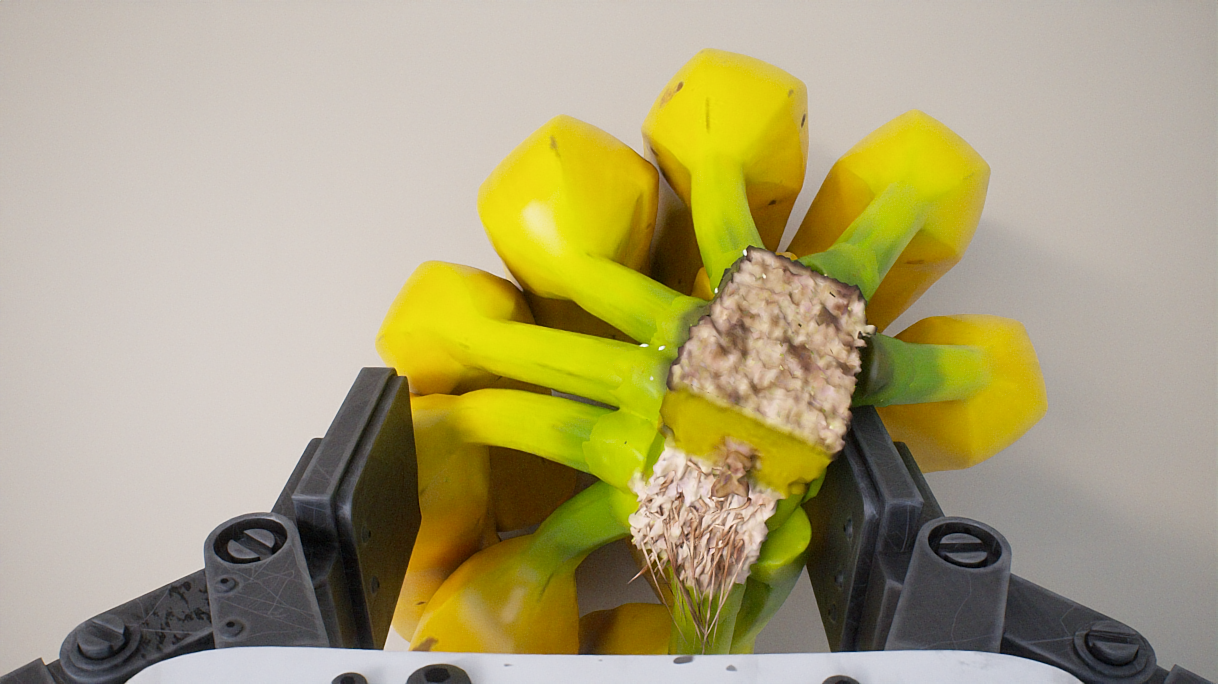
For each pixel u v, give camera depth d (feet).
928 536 0.349
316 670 0.245
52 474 0.956
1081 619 0.321
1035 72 0.980
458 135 0.996
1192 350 0.921
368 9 1.028
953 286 0.945
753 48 0.997
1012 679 0.244
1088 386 0.921
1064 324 0.933
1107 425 0.914
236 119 1.014
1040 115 0.971
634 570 0.914
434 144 0.996
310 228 0.987
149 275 0.988
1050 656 0.304
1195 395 0.913
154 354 0.973
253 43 1.029
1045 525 0.901
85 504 0.949
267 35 1.030
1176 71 0.974
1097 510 0.900
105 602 0.930
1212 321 0.925
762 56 0.995
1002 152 0.966
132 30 1.043
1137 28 0.984
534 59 1.007
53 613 0.930
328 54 1.021
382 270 0.975
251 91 1.018
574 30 1.010
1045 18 0.990
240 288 0.980
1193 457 0.903
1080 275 0.941
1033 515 0.903
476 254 0.973
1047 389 0.923
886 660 0.255
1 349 0.984
